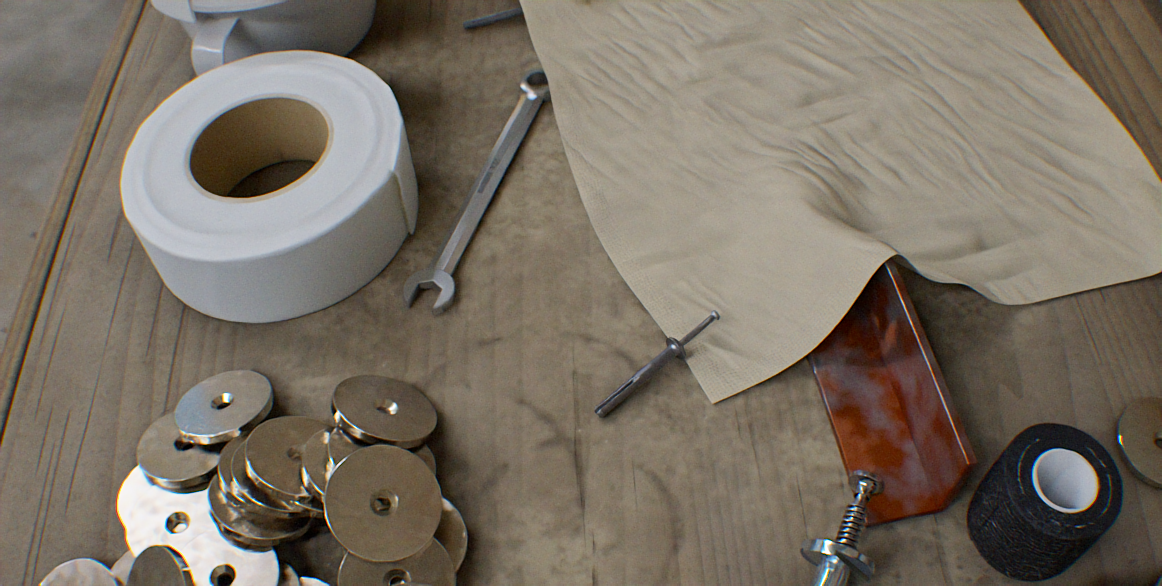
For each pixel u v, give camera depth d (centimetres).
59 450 46.1
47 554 42.8
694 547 42.8
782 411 46.6
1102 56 55.8
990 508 39.8
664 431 46.2
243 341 49.7
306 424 44.5
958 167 55.4
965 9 64.2
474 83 60.7
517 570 42.4
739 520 43.5
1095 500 37.8
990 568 41.6
